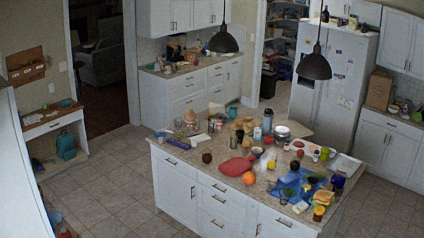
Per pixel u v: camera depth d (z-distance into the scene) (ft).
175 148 9.171
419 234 9.887
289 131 9.618
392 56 11.821
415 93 12.495
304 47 12.773
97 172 12.977
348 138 12.831
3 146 2.437
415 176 11.720
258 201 7.509
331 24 12.502
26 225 2.828
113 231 10.201
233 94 18.595
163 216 11.000
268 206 7.354
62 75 12.393
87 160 13.680
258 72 17.946
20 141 2.578
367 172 13.524
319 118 13.441
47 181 12.181
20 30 10.188
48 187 11.858
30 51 10.829
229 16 17.568
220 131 10.056
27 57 10.811
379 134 12.375
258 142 9.606
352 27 11.951
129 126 16.499
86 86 21.180
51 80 12.059
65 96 12.828
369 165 13.083
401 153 11.922
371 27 12.925
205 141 9.558
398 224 10.528
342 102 12.497
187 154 8.928
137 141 15.254
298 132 12.869
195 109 16.465
